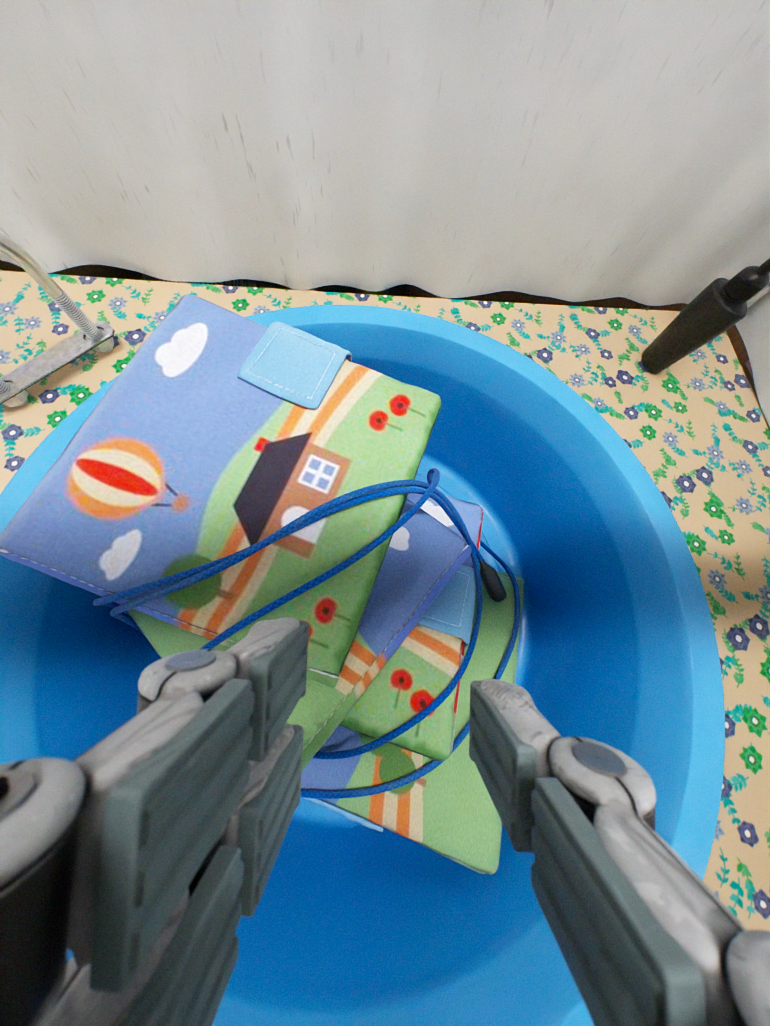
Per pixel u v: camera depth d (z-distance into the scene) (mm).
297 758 81
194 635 172
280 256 332
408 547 193
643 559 191
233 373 169
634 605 193
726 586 299
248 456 159
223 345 173
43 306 328
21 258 234
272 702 64
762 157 278
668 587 180
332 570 147
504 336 368
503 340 366
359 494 153
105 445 152
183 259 332
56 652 170
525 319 378
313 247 327
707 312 302
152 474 152
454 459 294
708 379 373
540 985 131
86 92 226
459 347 217
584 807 53
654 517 189
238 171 272
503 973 137
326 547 153
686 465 335
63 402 299
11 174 277
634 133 260
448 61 227
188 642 170
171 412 160
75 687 174
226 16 201
